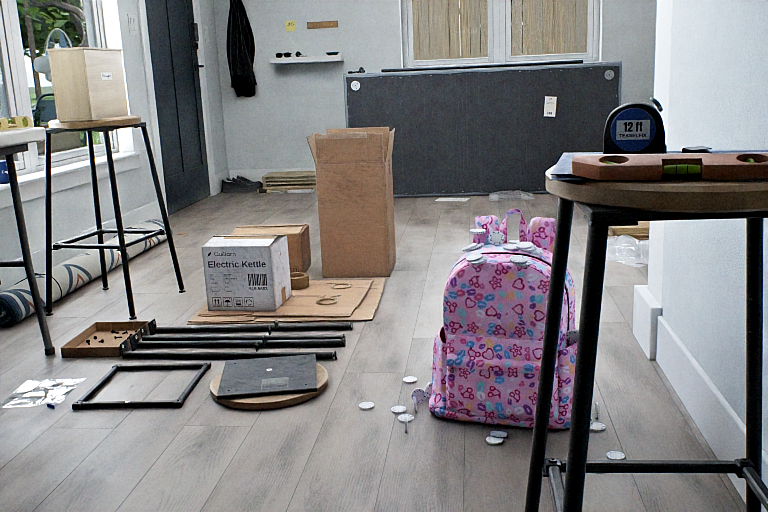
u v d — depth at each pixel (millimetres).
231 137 6360
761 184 797
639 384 2167
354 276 3430
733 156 838
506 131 5322
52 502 1690
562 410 1897
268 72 6208
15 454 1919
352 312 2882
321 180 3347
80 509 1657
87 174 4064
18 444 1972
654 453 1784
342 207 3365
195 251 4096
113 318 2993
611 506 1580
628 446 1822
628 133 1001
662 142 996
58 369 2481
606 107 5217
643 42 5855
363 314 2873
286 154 6343
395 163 5453
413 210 5005
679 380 2059
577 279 3244
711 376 1823
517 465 1758
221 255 2907
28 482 1780
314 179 6203
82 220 4033
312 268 3627
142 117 4785
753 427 1174
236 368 2310
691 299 1982
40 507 1672
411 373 2319
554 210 4789
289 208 5289
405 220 4684
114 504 1671
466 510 1589
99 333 2815
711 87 1784
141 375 2399
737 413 1644
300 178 6075
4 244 3361
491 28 6046
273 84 6225
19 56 3663
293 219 4879
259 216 5037
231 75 6171
